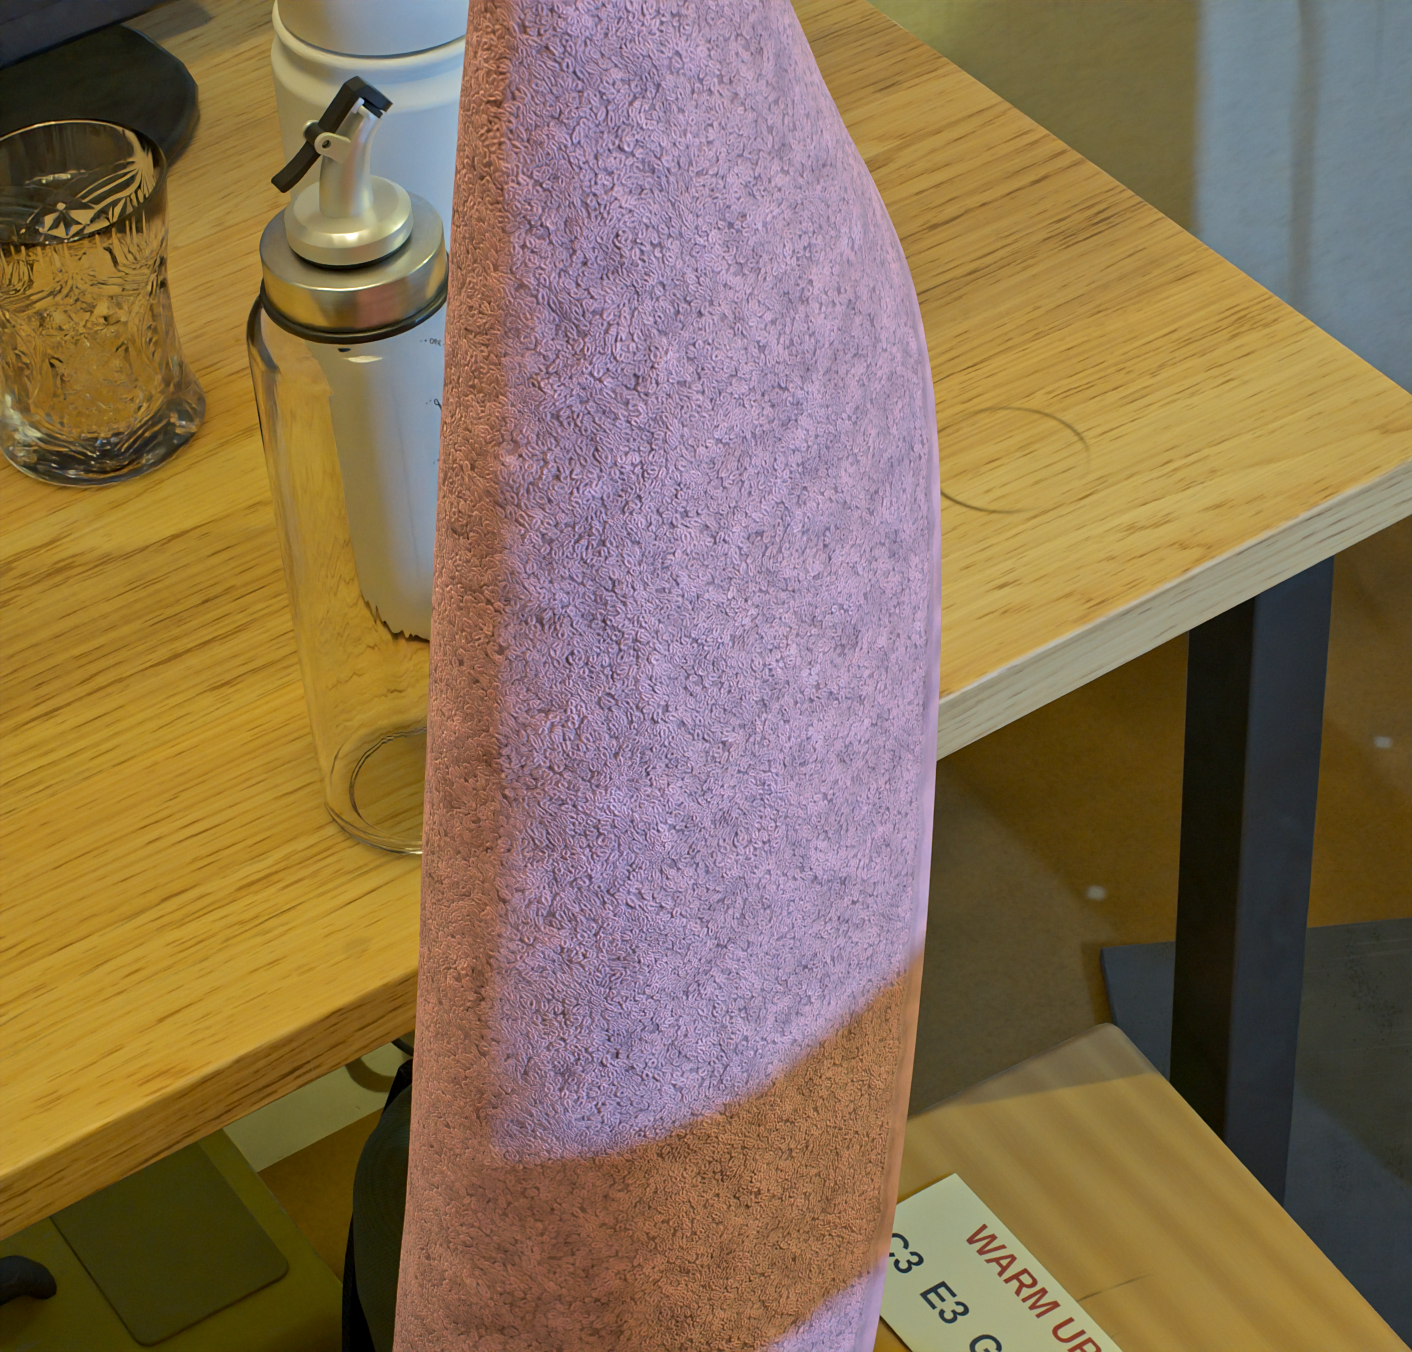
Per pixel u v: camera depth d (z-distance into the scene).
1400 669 2.224
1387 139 2.192
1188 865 1.363
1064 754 2.185
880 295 0.850
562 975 0.872
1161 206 2.108
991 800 2.160
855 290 0.832
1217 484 1.194
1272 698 1.283
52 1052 1.035
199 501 1.216
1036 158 1.338
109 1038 1.038
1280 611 1.258
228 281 1.308
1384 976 2.021
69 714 1.141
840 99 1.374
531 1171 0.910
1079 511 1.187
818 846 0.892
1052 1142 1.371
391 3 1.008
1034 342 1.256
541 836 0.850
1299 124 2.138
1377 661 2.231
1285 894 1.356
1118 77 2.029
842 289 0.825
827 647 0.863
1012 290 1.278
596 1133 0.902
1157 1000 2.017
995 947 2.071
